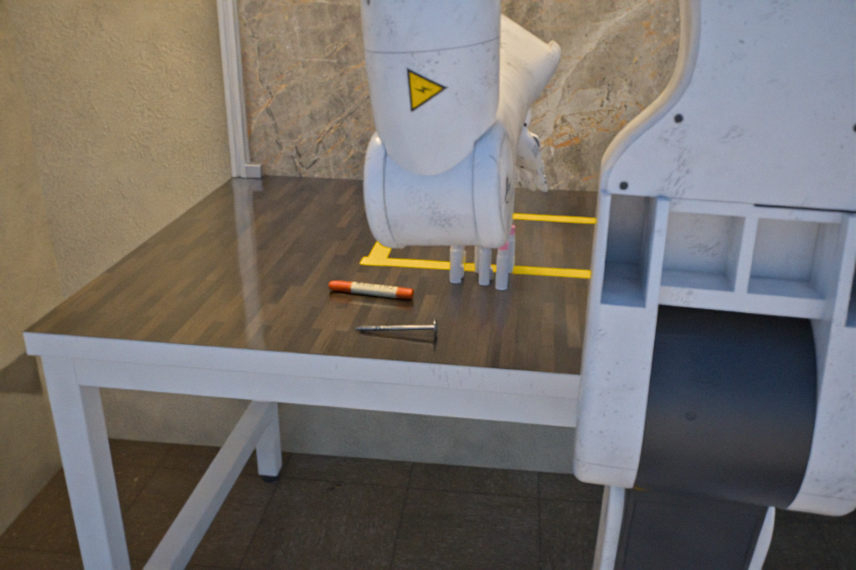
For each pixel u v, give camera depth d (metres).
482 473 1.920
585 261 1.207
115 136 1.715
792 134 0.506
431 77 0.494
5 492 1.711
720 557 0.660
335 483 1.878
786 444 0.534
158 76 1.652
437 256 1.220
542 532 1.730
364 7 0.508
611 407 0.553
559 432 1.881
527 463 1.926
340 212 1.412
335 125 1.571
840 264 0.508
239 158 1.596
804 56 0.493
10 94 1.653
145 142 1.712
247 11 1.508
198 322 1.000
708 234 0.580
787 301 0.535
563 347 0.949
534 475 1.915
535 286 1.117
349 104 1.551
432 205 0.527
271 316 1.018
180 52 1.627
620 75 1.461
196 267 1.168
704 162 0.522
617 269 0.630
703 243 0.583
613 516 0.672
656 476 0.571
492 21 0.503
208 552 1.662
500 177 0.525
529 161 0.991
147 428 2.013
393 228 0.545
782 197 0.518
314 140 1.589
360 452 1.968
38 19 1.633
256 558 1.648
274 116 1.581
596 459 0.571
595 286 0.543
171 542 1.368
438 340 0.962
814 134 0.504
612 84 1.469
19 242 1.711
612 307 0.540
